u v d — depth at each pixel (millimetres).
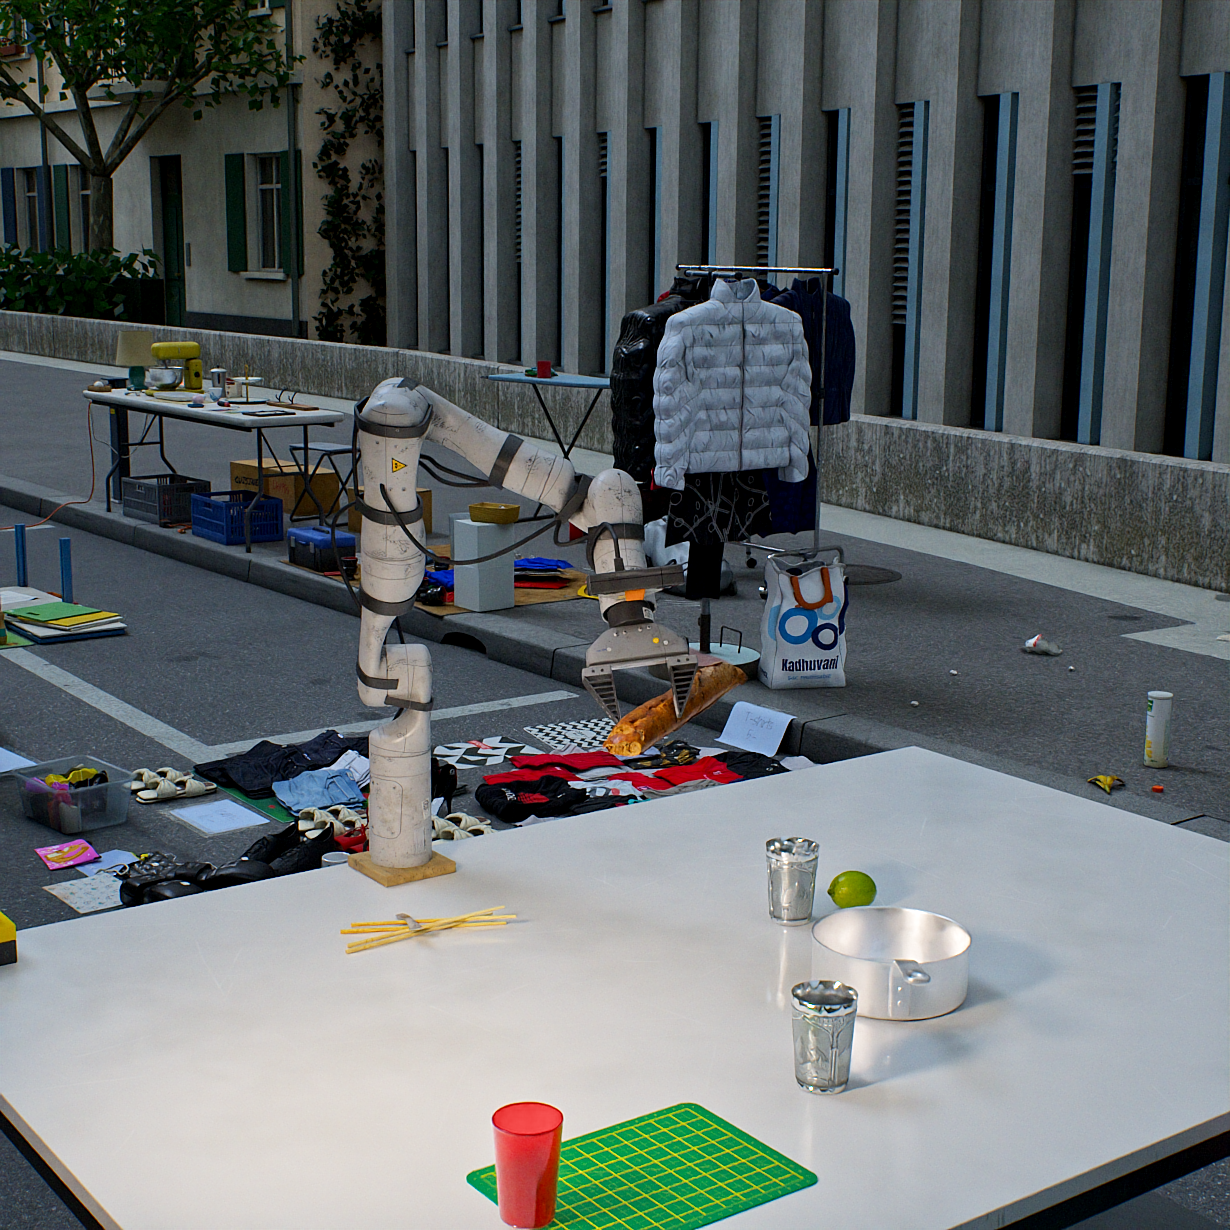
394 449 2542
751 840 3010
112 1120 2040
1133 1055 2227
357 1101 2090
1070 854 2956
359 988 2404
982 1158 1973
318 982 2422
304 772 6237
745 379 7028
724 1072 2171
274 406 10648
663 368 6903
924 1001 2314
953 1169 1949
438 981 2429
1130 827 3095
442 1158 1963
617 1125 2034
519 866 2875
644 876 2835
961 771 3412
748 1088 2131
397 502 2591
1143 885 2816
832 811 3167
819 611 7196
